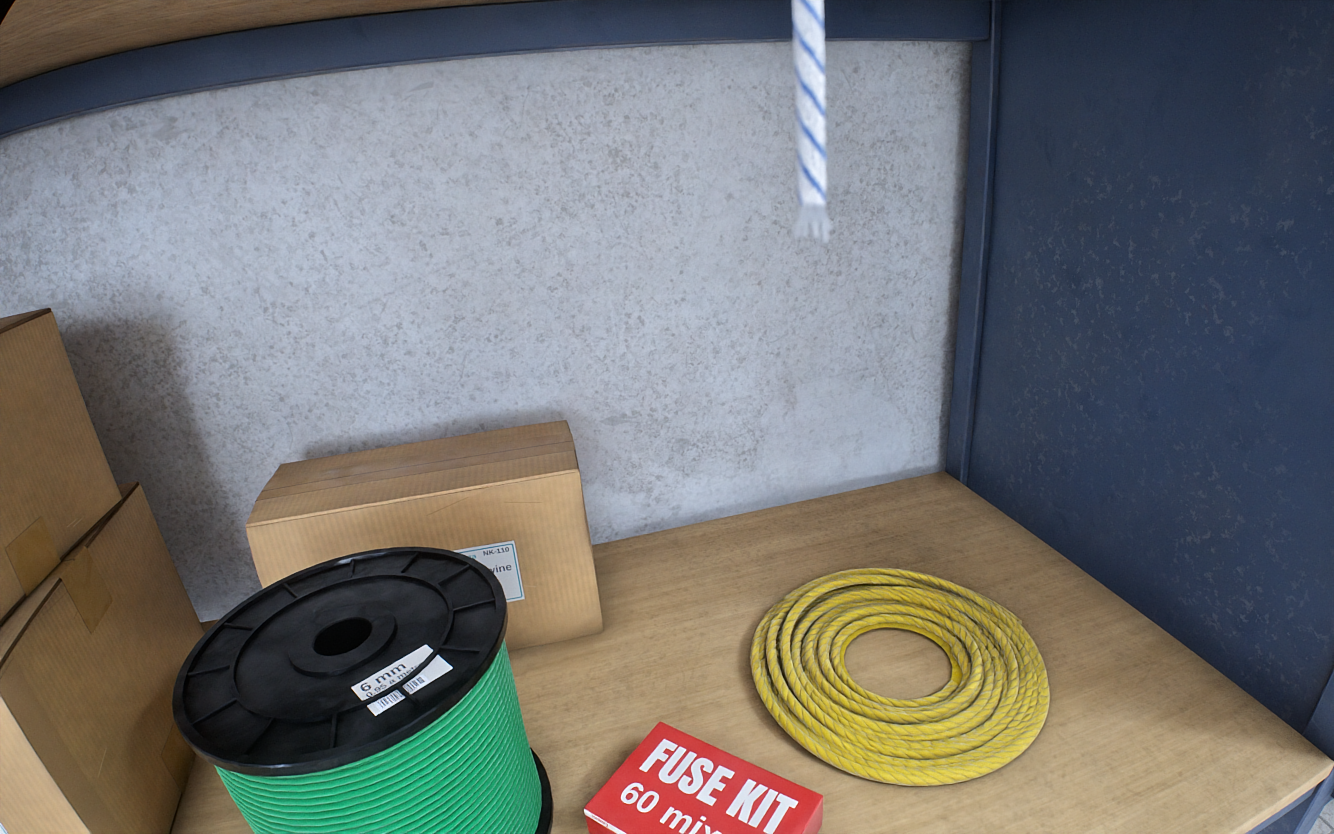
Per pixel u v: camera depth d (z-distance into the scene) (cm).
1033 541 82.7
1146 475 67.1
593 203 76.7
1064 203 71.4
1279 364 51.4
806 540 86.8
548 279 78.4
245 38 56.3
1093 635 66.6
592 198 76.5
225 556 79.4
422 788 39.3
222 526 78.0
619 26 64.9
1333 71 41.5
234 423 74.3
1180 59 54.2
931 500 93.7
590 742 59.7
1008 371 85.4
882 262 89.3
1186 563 63.6
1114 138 63.2
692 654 69.2
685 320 84.8
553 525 67.1
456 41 61.5
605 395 85.5
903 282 91.3
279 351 73.0
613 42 65.3
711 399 89.8
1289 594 53.1
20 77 49.8
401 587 49.6
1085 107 65.8
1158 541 66.7
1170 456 63.8
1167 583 66.2
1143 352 65.0
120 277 65.5
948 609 70.6
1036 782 51.9
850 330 91.7
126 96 54.9
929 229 89.4
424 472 66.7
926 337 95.5
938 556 81.6
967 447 95.8
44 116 53.0
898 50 79.5
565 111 72.3
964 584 76.3
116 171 61.9
